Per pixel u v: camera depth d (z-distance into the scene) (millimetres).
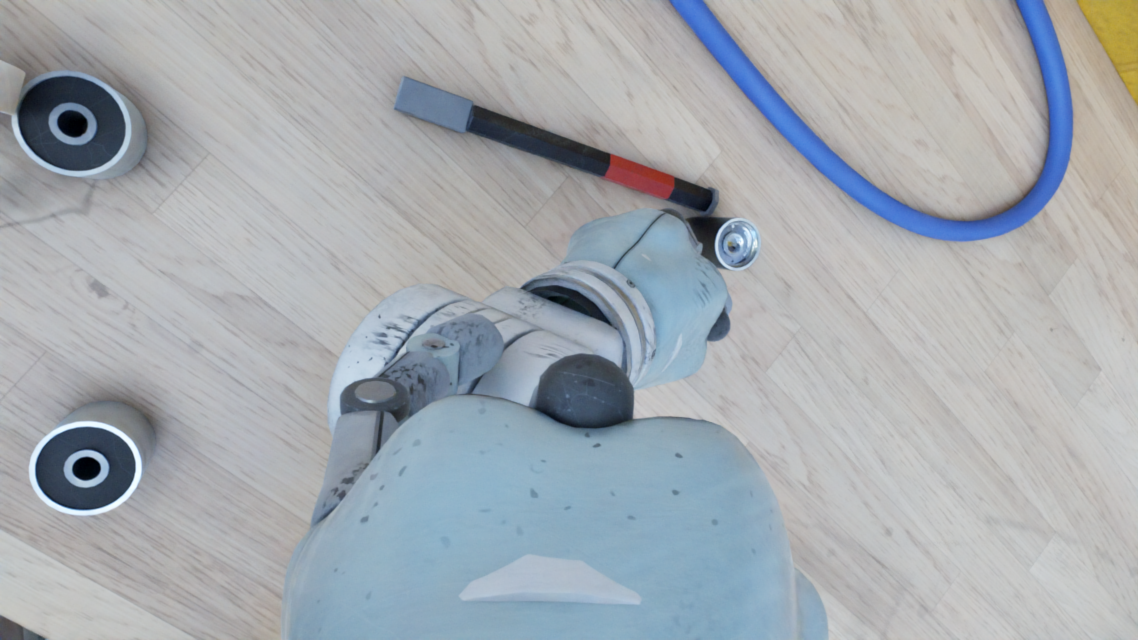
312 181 403
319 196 405
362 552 96
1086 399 634
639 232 322
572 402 110
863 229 530
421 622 85
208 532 410
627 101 457
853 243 529
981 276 574
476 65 423
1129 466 665
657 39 458
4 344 366
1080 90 582
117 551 396
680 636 84
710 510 97
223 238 392
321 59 396
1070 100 560
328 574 98
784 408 529
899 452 571
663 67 462
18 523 379
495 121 415
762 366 518
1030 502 628
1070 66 575
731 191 490
